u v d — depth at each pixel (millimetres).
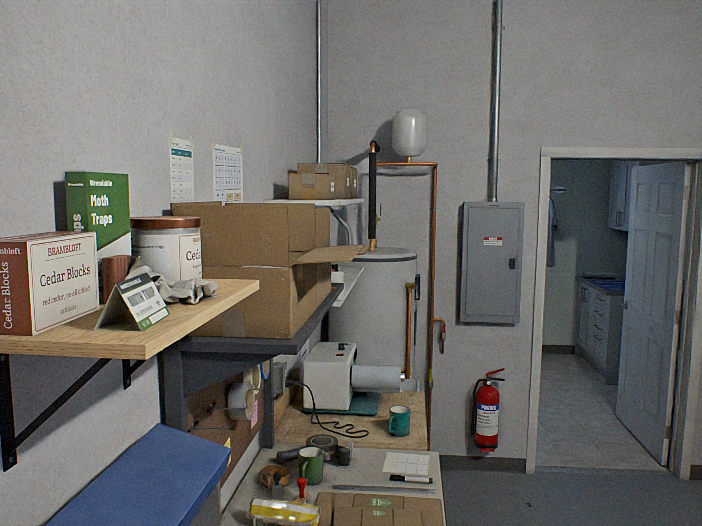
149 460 991
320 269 1604
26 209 795
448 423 3798
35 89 807
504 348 3700
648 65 3404
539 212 3560
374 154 3217
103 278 858
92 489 870
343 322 3258
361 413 2380
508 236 3520
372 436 2188
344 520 1576
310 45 2975
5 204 752
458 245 3652
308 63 2930
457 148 3581
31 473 813
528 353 3688
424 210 3648
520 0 3437
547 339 6642
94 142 966
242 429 1789
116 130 1038
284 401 2406
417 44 3531
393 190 3653
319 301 1597
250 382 1738
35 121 809
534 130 3520
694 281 3543
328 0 3554
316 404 2390
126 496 879
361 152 3645
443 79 3540
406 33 3529
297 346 1192
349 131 3637
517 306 3573
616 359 5521
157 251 988
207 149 1508
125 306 776
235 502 1708
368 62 3574
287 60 2440
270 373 2040
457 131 3568
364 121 3620
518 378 3714
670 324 3770
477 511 3320
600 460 3958
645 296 4193
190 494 933
